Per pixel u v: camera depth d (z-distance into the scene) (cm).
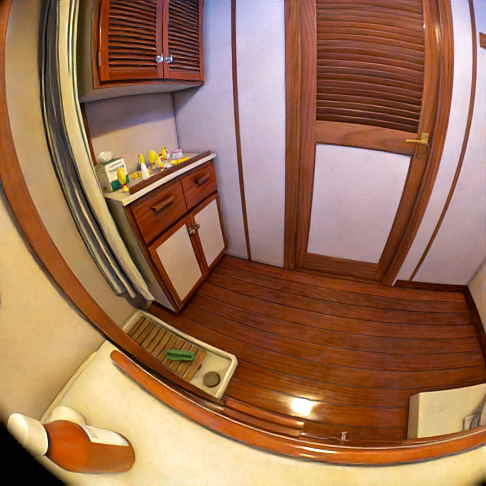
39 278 11.6
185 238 102.9
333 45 73.0
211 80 95.4
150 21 49.1
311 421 56.4
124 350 22.9
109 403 11.5
